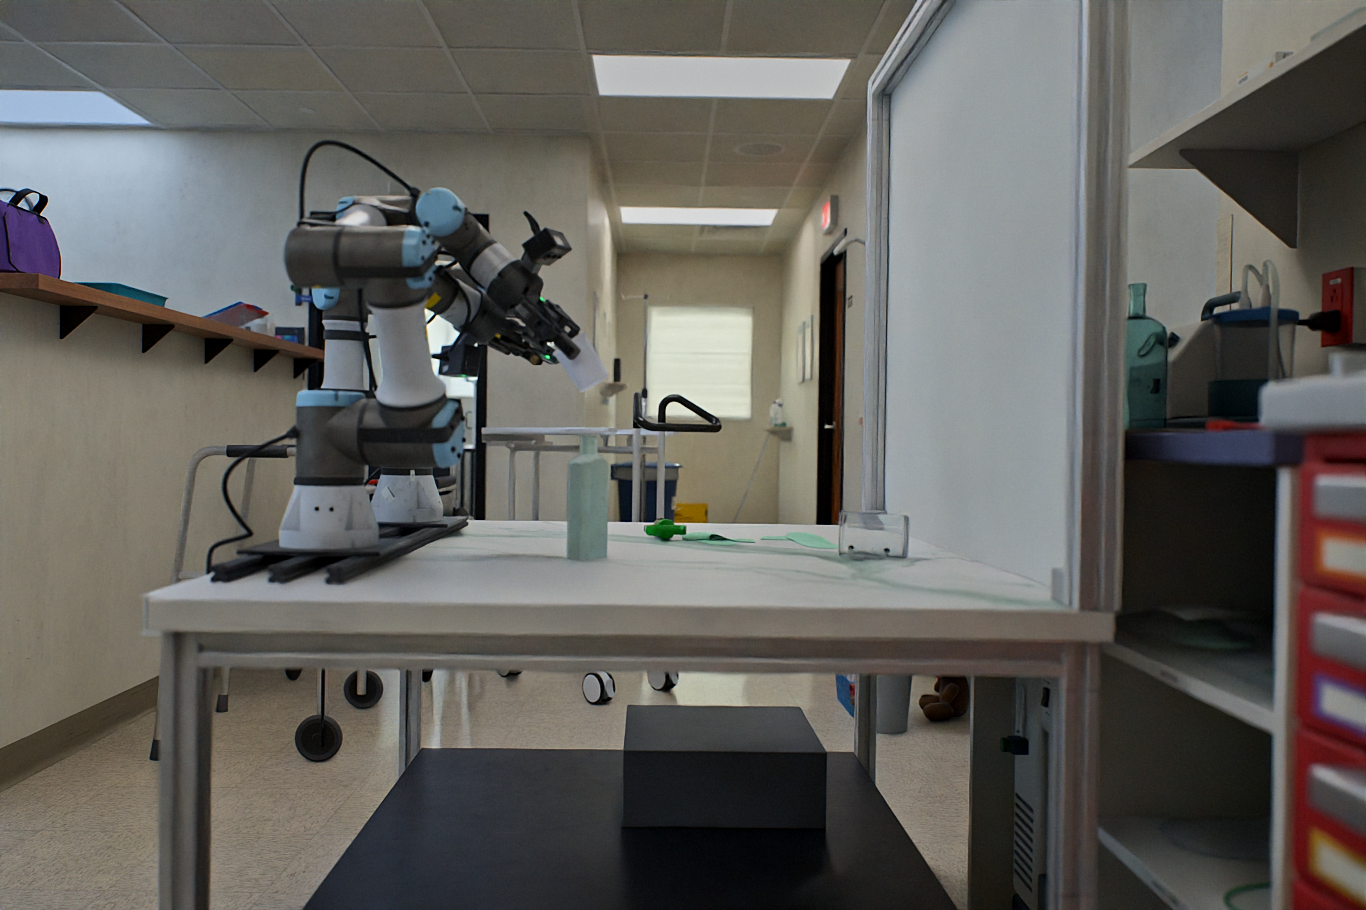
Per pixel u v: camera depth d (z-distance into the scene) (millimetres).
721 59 4751
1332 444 725
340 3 4216
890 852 1695
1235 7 1979
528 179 5978
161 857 1112
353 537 1392
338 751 2981
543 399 5985
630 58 4755
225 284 5977
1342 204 1657
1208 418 1549
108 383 3105
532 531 1991
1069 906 1129
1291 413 736
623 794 1788
